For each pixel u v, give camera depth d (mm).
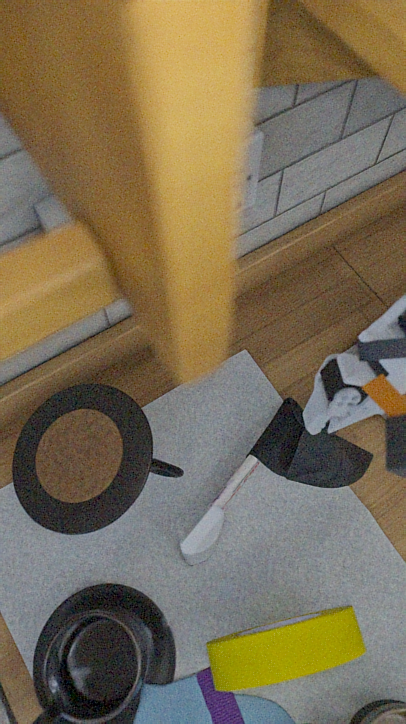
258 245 675
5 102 219
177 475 581
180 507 597
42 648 535
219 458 621
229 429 636
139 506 596
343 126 571
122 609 552
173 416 642
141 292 171
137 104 91
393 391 428
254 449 582
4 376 593
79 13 93
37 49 131
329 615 439
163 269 132
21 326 189
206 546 465
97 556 577
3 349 194
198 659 534
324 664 418
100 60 96
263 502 601
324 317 701
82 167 154
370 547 580
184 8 75
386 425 412
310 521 591
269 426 596
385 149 659
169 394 653
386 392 432
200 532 460
